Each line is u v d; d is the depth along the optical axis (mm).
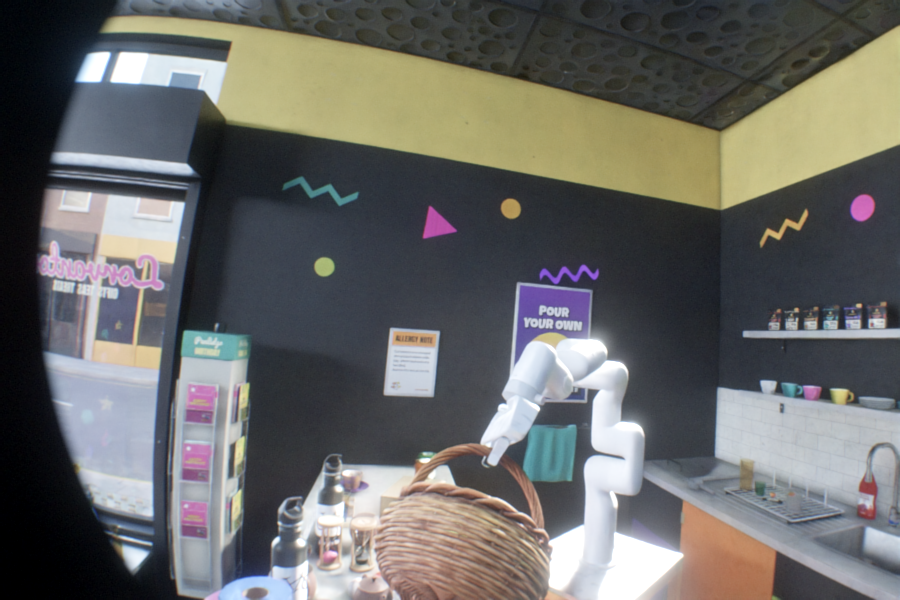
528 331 2371
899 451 1620
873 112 1890
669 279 2710
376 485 1787
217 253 1945
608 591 1105
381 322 2153
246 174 2021
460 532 587
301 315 2039
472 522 602
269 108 2085
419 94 2340
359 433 2062
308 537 1252
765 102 2556
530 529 649
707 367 2728
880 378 1757
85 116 1541
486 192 2399
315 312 2061
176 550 1488
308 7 1973
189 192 1839
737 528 1637
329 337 2068
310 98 2155
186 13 1945
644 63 2321
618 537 1454
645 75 2428
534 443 2244
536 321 2392
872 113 1895
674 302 2703
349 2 1941
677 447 2599
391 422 2114
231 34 2052
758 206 2575
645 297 2642
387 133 2263
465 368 2257
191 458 1538
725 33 2012
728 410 2618
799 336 1980
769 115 2544
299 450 1966
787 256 2332
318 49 2191
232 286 1952
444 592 568
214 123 1887
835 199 2070
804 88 2297
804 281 2208
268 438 1929
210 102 1809
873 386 1783
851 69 2011
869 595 1087
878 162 1858
